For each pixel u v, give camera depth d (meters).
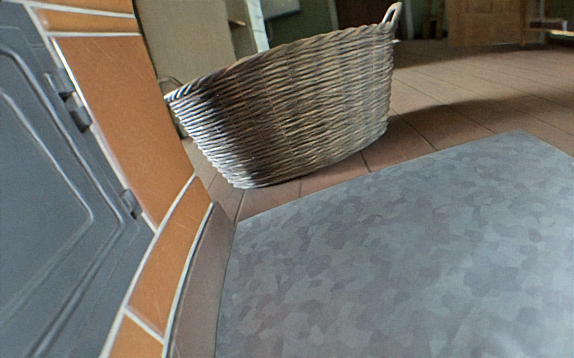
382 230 0.291
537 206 0.311
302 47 0.283
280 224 0.306
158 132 0.162
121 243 0.092
